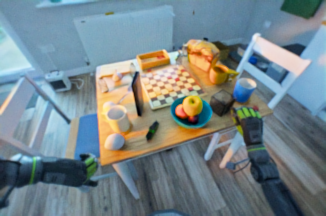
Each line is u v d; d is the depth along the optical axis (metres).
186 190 1.152
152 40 2.124
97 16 1.797
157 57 1.044
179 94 0.790
